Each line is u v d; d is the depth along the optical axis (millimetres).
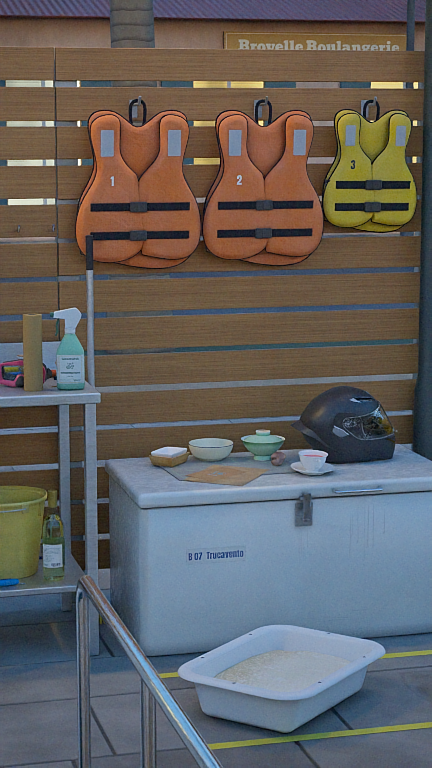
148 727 2483
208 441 5903
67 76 5715
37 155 5730
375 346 6159
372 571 5573
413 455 5920
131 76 5772
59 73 5706
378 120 5941
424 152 5988
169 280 5918
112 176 5692
